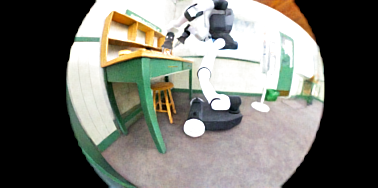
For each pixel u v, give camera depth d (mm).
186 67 1109
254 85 1736
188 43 1753
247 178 257
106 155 261
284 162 210
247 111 1156
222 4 413
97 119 324
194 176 344
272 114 949
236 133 740
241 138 658
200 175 351
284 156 262
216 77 1857
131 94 800
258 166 315
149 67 378
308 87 1170
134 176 238
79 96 173
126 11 420
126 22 473
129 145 486
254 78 1692
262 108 1151
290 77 1418
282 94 1609
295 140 324
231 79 1808
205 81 768
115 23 379
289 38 1085
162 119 981
